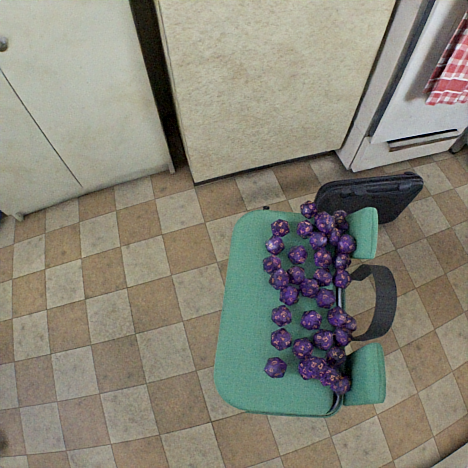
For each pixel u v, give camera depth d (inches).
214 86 24.51
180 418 27.68
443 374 28.24
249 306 13.82
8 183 31.27
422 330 30.90
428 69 23.53
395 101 27.01
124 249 36.85
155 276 35.12
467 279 33.49
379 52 25.74
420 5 18.41
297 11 19.58
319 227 14.30
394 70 25.04
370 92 29.77
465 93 24.47
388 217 35.55
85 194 41.07
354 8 20.04
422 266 34.68
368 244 13.08
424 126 32.65
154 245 37.02
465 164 42.92
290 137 33.97
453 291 32.86
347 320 13.16
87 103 26.58
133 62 24.47
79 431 26.63
